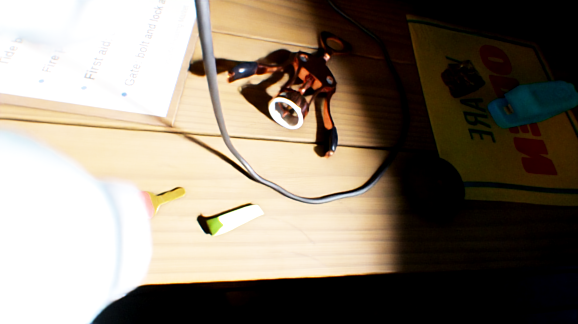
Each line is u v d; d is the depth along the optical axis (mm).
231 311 898
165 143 209
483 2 373
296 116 240
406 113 278
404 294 1061
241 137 232
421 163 248
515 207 271
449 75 304
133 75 221
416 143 272
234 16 279
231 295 916
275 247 199
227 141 169
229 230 194
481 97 321
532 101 269
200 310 878
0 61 199
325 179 231
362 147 260
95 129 201
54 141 190
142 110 212
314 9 314
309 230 210
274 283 962
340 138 252
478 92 324
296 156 233
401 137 265
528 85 277
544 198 280
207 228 193
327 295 991
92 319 803
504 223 260
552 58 402
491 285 1171
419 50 328
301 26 297
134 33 237
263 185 215
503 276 1214
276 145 232
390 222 230
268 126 238
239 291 926
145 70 226
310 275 198
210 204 200
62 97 200
